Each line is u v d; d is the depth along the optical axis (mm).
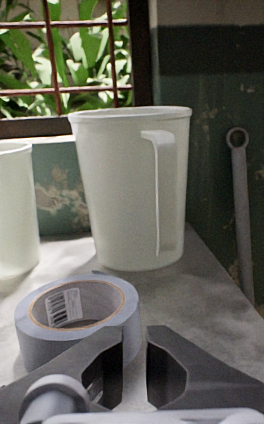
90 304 390
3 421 94
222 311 400
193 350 141
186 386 113
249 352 338
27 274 501
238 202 643
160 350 145
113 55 635
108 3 606
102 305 387
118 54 2468
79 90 652
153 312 404
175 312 402
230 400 104
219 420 75
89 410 91
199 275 477
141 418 68
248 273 655
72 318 391
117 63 2175
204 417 75
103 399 142
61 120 648
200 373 122
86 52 1692
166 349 142
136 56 633
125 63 2229
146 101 661
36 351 303
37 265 525
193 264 507
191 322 384
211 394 108
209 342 353
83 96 1674
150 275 483
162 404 145
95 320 395
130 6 606
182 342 150
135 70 641
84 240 604
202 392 109
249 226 651
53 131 652
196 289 445
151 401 151
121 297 352
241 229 647
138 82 648
